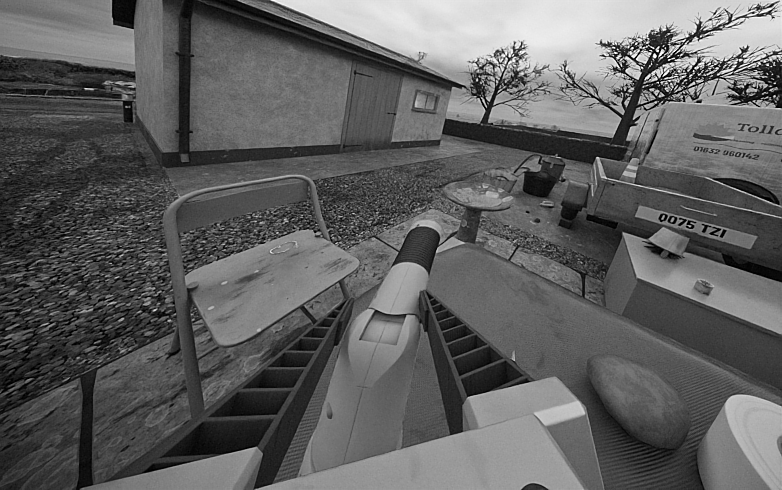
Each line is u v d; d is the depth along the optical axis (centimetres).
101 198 152.1
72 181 168.9
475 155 523.6
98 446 53.2
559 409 5.1
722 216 125.9
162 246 117.9
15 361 65.9
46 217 126.9
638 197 145.7
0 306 79.4
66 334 74.0
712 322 77.7
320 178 245.2
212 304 57.3
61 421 56.2
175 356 72.3
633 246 111.9
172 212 60.8
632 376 30.3
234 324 53.3
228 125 245.1
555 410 5.0
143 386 64.4
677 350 39.2
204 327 81.9
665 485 24.3
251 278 66.7
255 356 75.2
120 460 51.7
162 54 196.9
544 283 51.5
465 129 878.2
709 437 26.0
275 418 5.2
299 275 70.2
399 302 13.0
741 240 122.1
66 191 155.3
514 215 218.2
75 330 75.8
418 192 243.7
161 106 211.3
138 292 91.3
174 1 192.8
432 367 32.4
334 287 106.8
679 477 25.0
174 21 195.8
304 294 63.8
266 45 251.3
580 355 37.1
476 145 711.6
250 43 240.0
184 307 57.3
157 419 58.6
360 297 42.4
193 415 52.1
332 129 344.9
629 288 93.3
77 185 164.3
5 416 55.8
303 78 291.4
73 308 82.1
